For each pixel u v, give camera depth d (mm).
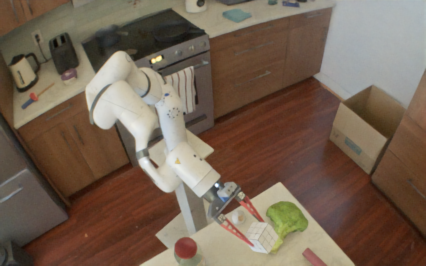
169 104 1042
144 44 1777
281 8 2130
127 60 801
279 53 2407
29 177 1507
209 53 1943
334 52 2645
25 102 1466
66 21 1680
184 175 737
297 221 948
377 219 2095
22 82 1505
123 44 1794
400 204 2012
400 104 2290
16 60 1405
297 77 2792
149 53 1706
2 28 1164
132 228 2028
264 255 996
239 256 993
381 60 2232
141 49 1740
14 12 1130
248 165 2366
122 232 2006
